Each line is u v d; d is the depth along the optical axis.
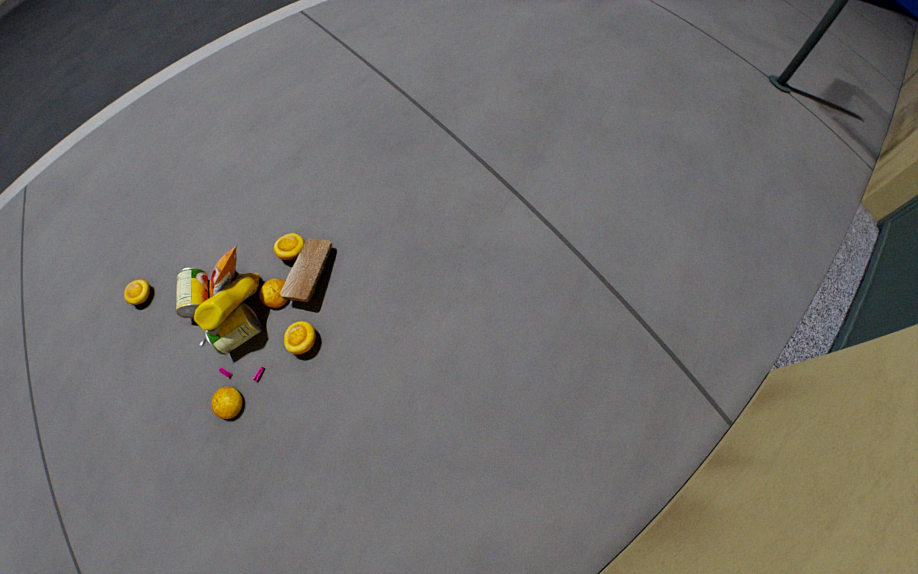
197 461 0.644
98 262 0.831
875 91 1.298
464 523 0.617
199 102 1.087
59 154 1.036
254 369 0.725
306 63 1.145
